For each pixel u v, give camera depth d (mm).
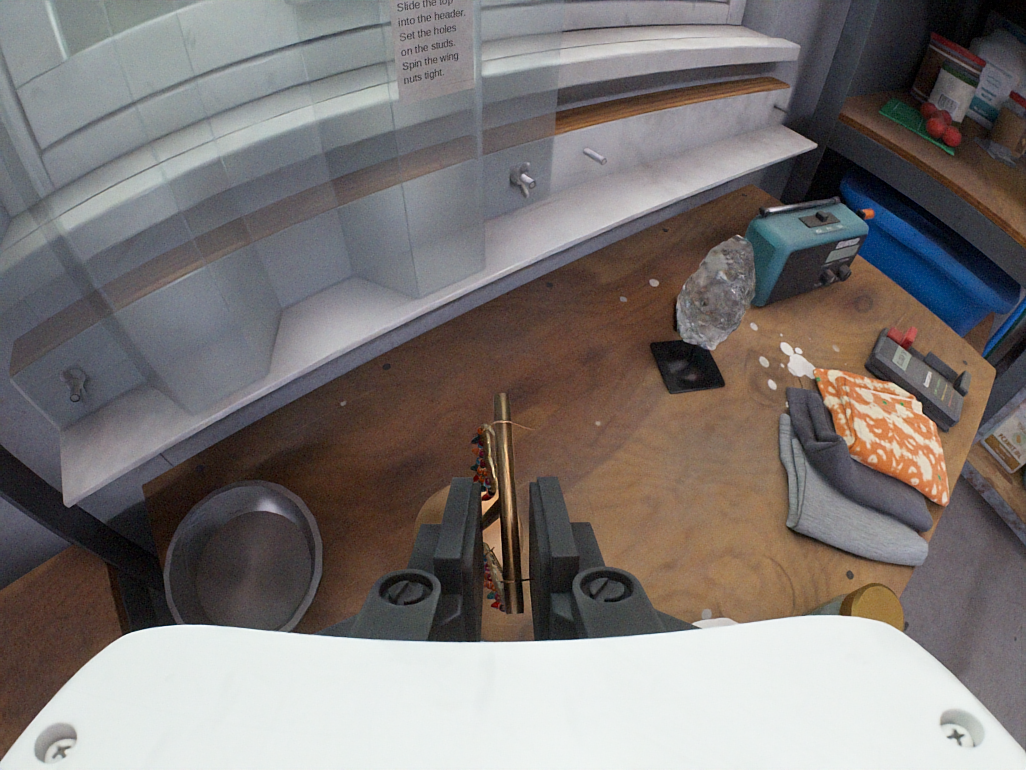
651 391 417
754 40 430
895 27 641
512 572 96
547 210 367
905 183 490
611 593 75
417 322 441
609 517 344
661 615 75
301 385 397
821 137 557
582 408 404
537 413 399
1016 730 704
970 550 1088
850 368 444
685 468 370
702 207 613
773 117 517
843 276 490
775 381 429
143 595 283
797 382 429
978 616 955
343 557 316
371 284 308
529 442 382
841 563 318
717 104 432
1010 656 855
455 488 110
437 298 301
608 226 360
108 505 324
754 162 453
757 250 455
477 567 97
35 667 195
